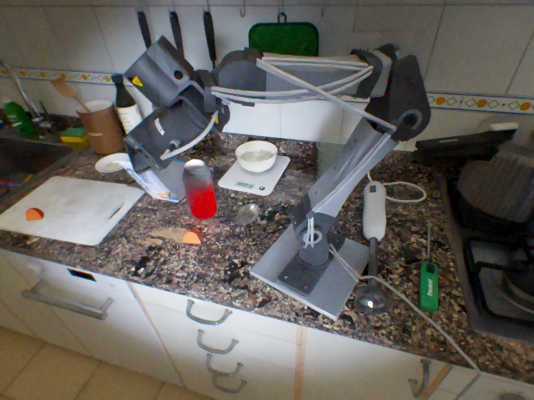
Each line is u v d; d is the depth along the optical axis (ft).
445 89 2.687
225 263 2.318
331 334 2.159
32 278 3.131
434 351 1.762
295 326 2.233
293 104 3.169
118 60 3.438
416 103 1.433
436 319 1.909
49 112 4.252
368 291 1.859
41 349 4.836
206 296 2.127
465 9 2.320
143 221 2.724
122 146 3.776
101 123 3.481
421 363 2.060
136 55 3.336
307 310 1.989
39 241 2.573
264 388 3.191
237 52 1.379
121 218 2.766
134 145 1.576
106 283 2.661
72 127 4.246
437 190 2.919
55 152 4.026
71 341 4.194
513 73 2.478
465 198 2.528
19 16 3.454
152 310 2.783
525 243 2.161
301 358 2.518
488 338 1.805
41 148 4.062
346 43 2.688
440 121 2.862
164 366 3.676
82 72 3.673
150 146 1.530
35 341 4.943
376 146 1.531
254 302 2.048
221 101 1.469
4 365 4.662
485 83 2.575
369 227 2.339
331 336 2.176
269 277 2.154
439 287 2.088
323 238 1.943
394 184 3.018
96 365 4.614
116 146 3.707
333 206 1.832
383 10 2.467
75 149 3.807
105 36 3.303
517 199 2.204
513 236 2.400
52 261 2.502
